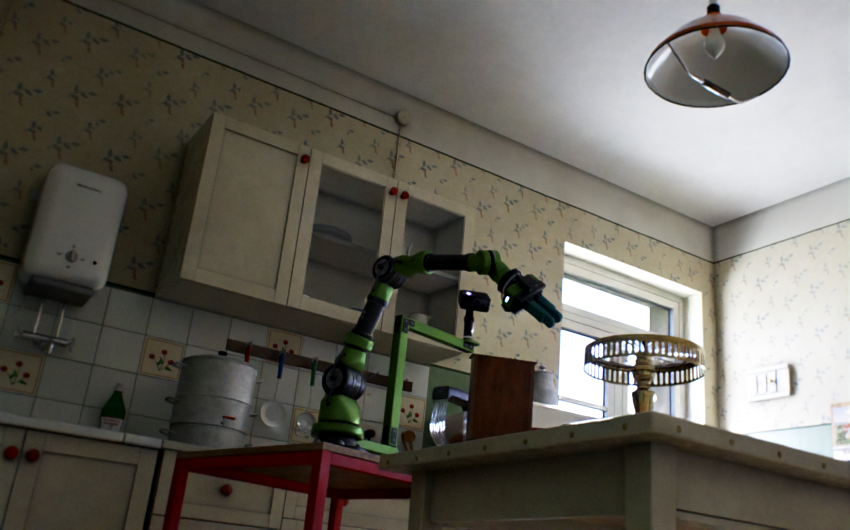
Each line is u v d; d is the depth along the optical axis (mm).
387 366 3623
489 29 3566
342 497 2407
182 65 3445
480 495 1527
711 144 4280
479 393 1581
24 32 3119
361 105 3905
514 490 1450
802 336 4447
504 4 3409
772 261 4736
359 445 2109
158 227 3218
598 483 1287
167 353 3111
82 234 2844
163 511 2438
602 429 1211
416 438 3614
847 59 3553
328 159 3357
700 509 1240
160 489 2449
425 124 4093
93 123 3178
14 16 3113
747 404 4622
